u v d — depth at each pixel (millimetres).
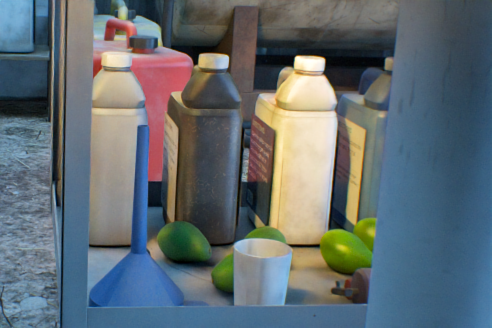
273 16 2997
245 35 2972
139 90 1304
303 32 3095
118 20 2232
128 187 1326
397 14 3023
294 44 3212
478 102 662
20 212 1956
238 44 2977
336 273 1281
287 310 1042
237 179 1357
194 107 1324
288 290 1211
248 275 1082
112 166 1315
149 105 2084
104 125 1299
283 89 1347
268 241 1134
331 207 1394
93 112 1301
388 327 737
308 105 1332
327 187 1363
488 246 688
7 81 3270
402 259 717
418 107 688
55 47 1489
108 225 1337
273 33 3095
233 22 2963
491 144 668
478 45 653
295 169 1347
